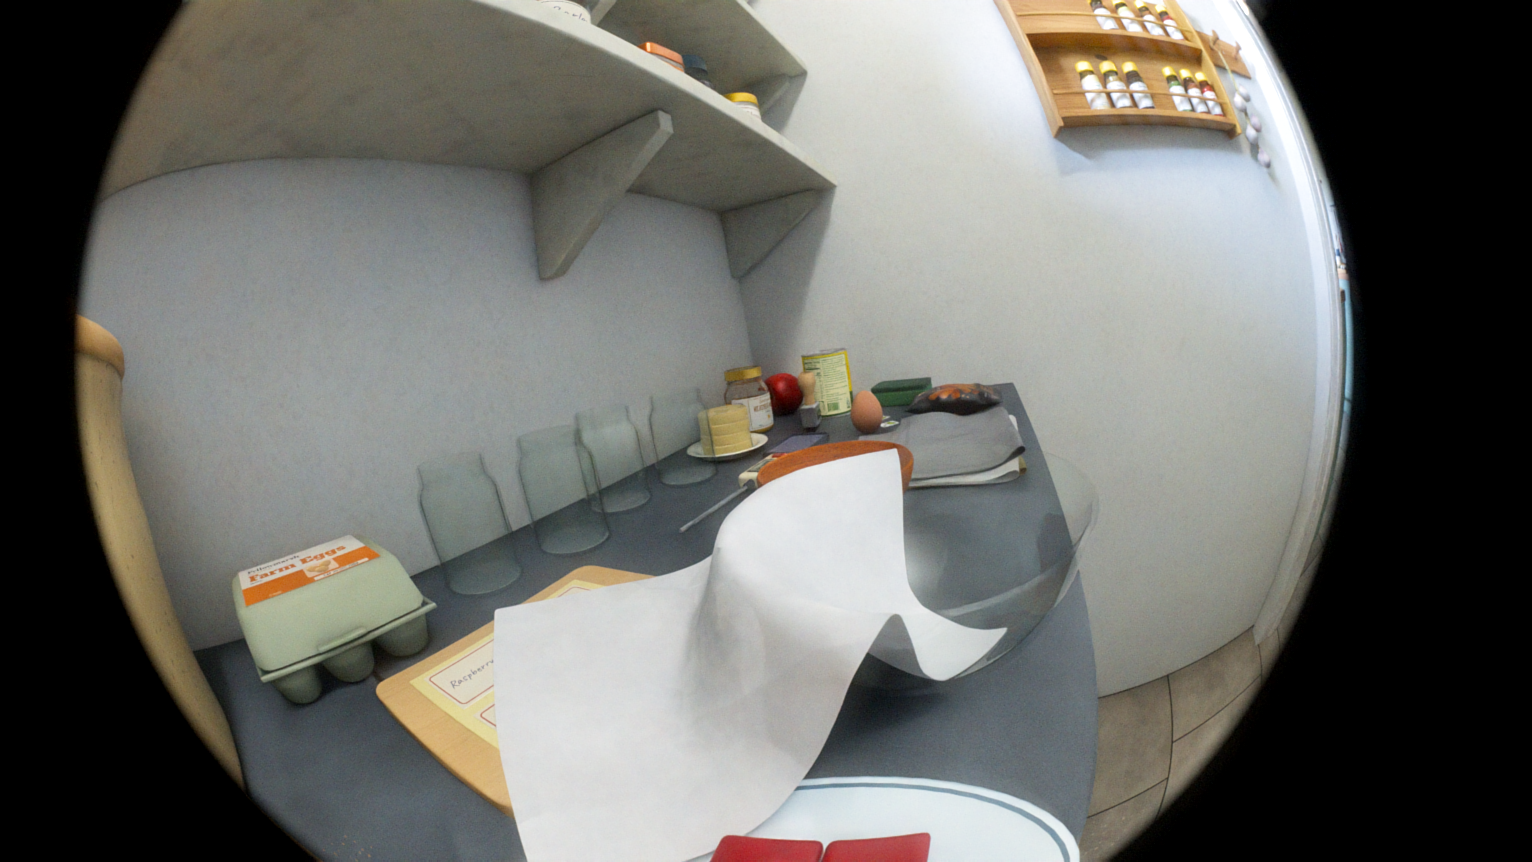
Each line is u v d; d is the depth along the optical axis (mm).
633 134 437
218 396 197
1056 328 665
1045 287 667
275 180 244
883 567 231
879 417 598
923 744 122
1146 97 431
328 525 277
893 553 238
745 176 700
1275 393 338
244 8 62
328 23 138
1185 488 517
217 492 180
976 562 249
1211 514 464
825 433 619
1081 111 515
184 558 120
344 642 160
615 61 316
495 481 446
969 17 626
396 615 203
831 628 118
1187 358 512
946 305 765
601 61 311
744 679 134
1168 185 485
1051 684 122
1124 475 606
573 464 543
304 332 282
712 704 144
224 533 176
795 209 844
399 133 314
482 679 177
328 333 304
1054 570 205
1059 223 634
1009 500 315
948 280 757
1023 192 659
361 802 66
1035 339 688
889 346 827
